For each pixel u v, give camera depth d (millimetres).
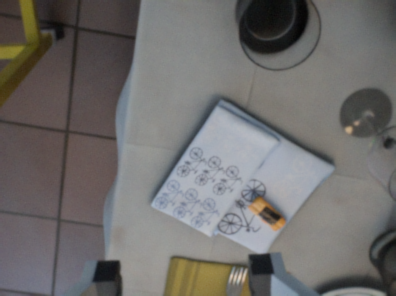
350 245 857
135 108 755
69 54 1491
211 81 741
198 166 776
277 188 800
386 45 724
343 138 779
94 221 1715
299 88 747
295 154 776
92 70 1511
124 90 866
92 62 1501
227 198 799
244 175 785
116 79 1523
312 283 887
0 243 1745
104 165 1634
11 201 1680
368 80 744
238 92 748
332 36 717
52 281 1812
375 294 876
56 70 1509
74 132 1589
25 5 1232
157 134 772
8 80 1042
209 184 793
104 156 1622
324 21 709
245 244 843
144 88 743
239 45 721
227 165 780
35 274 1798
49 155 1617
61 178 1651
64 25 1458
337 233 847
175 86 743
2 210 1695
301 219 835
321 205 825
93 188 1666
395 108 761
